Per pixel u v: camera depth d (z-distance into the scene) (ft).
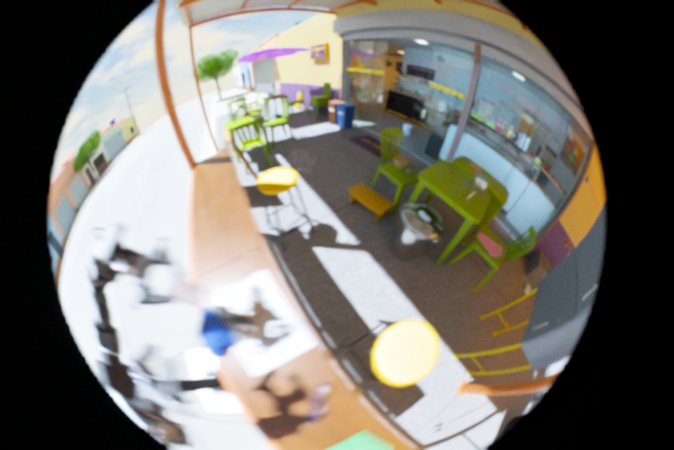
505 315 3.300
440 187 4.051
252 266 1.836
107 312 0.429
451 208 6.783
